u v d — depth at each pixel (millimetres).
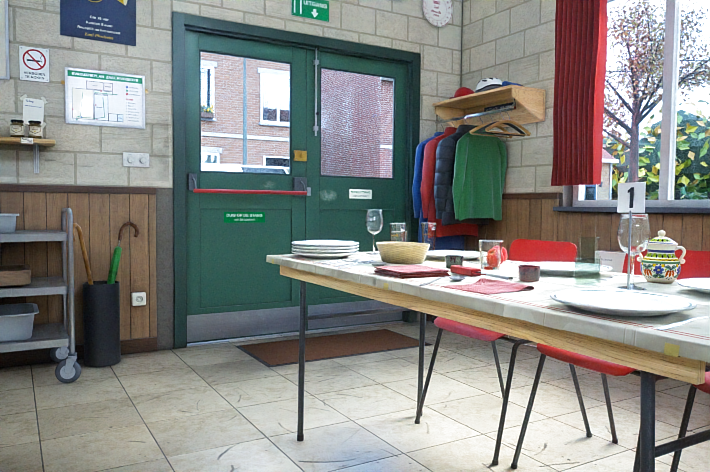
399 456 2245
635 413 2743
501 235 4594
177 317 3884
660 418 2680
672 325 1012
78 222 3563
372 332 4431
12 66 3358
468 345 4065
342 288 1950
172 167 3833
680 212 3308
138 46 3689
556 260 2533
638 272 2234
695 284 1499
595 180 3713
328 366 3497
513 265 2102
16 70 3369
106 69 3604
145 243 3763
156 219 3801
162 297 3845
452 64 4932
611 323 1051
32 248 3448
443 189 4343
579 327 1090
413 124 4747
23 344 2996
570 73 3857
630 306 1187
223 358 3657
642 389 1068
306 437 2421
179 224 3860
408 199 4799
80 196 3561
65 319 3507
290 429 2506
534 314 1186
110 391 2991
